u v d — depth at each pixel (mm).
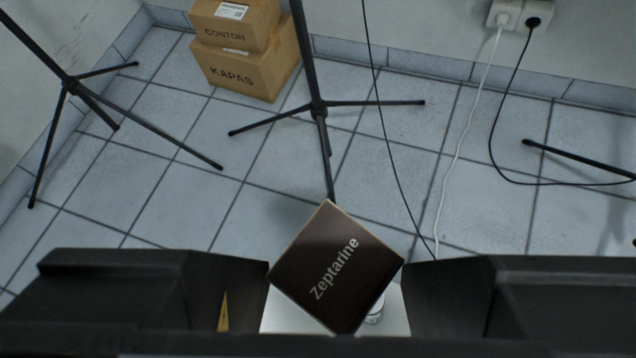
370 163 1340
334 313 143
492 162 1279
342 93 1495
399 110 1423
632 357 52
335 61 1574
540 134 1301
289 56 1511
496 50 1280
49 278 68
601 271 64
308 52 872
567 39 1159
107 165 1494
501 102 1314
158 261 69
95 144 1550
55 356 50
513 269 65
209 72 1526
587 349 53
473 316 76
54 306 62
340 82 1521
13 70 1333
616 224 1137
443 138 1345
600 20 1077
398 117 1410
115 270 68
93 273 69
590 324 57
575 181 1211
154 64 1713
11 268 1349
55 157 1548
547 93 1354
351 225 152
